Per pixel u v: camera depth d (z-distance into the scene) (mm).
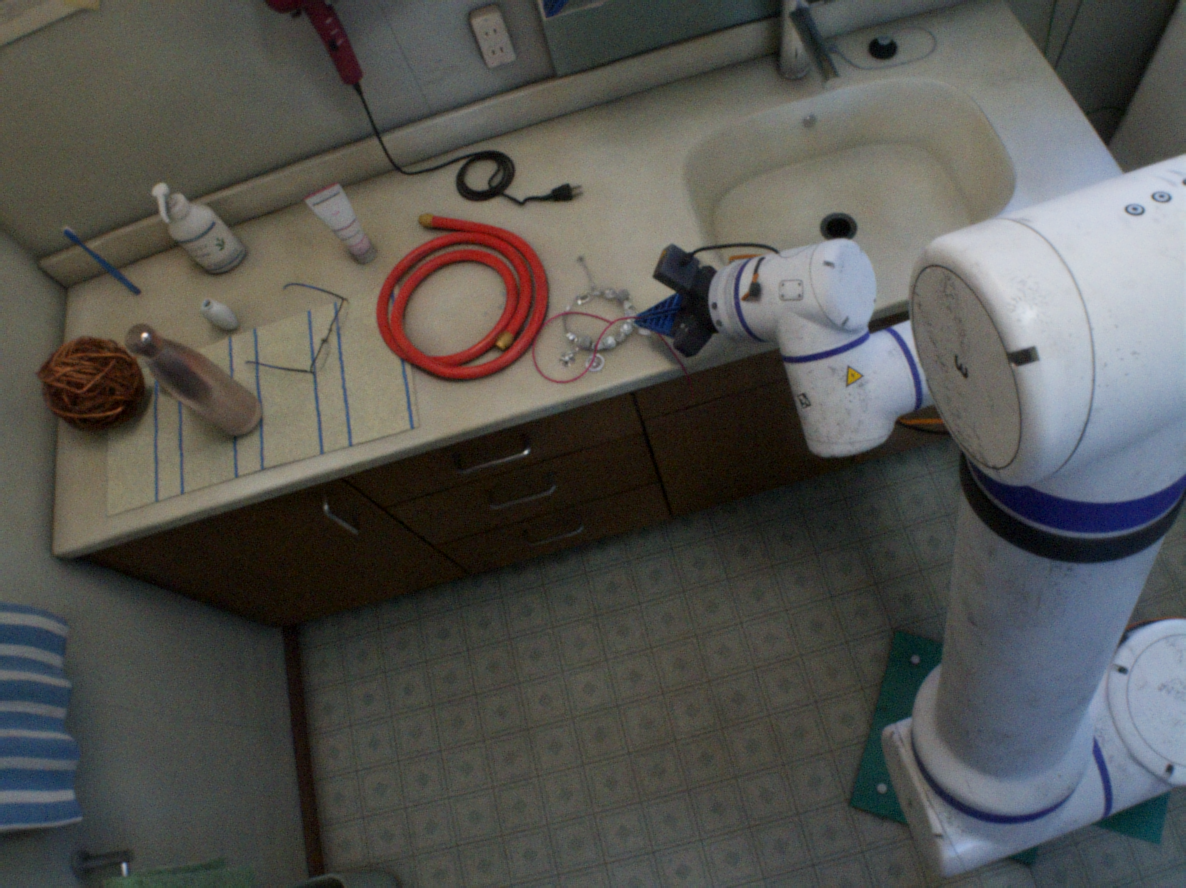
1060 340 310
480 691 1796
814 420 917
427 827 1702
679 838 1614
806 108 1299
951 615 567
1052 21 1412
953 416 400
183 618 1506
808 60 1318
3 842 955
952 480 1796
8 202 1230
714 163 1328
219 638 1604
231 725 1552
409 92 1260
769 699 1689
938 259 355
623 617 1806
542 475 1400
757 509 1848
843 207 1359
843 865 1543
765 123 1308
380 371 1218
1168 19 1458
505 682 1795
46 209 1266
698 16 1242
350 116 1272
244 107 1204
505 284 1228
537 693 1774
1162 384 316
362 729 1806
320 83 1202
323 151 1321
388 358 1227
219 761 1477
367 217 1346
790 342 896
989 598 487
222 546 1353
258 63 1143
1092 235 320
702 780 1650
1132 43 1502
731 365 1202
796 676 1697
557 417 1220
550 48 1235
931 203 1328
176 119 1189
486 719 1770
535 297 1227
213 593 1541
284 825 1618
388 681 1839
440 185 1345
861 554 1770
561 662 1791
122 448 1250
